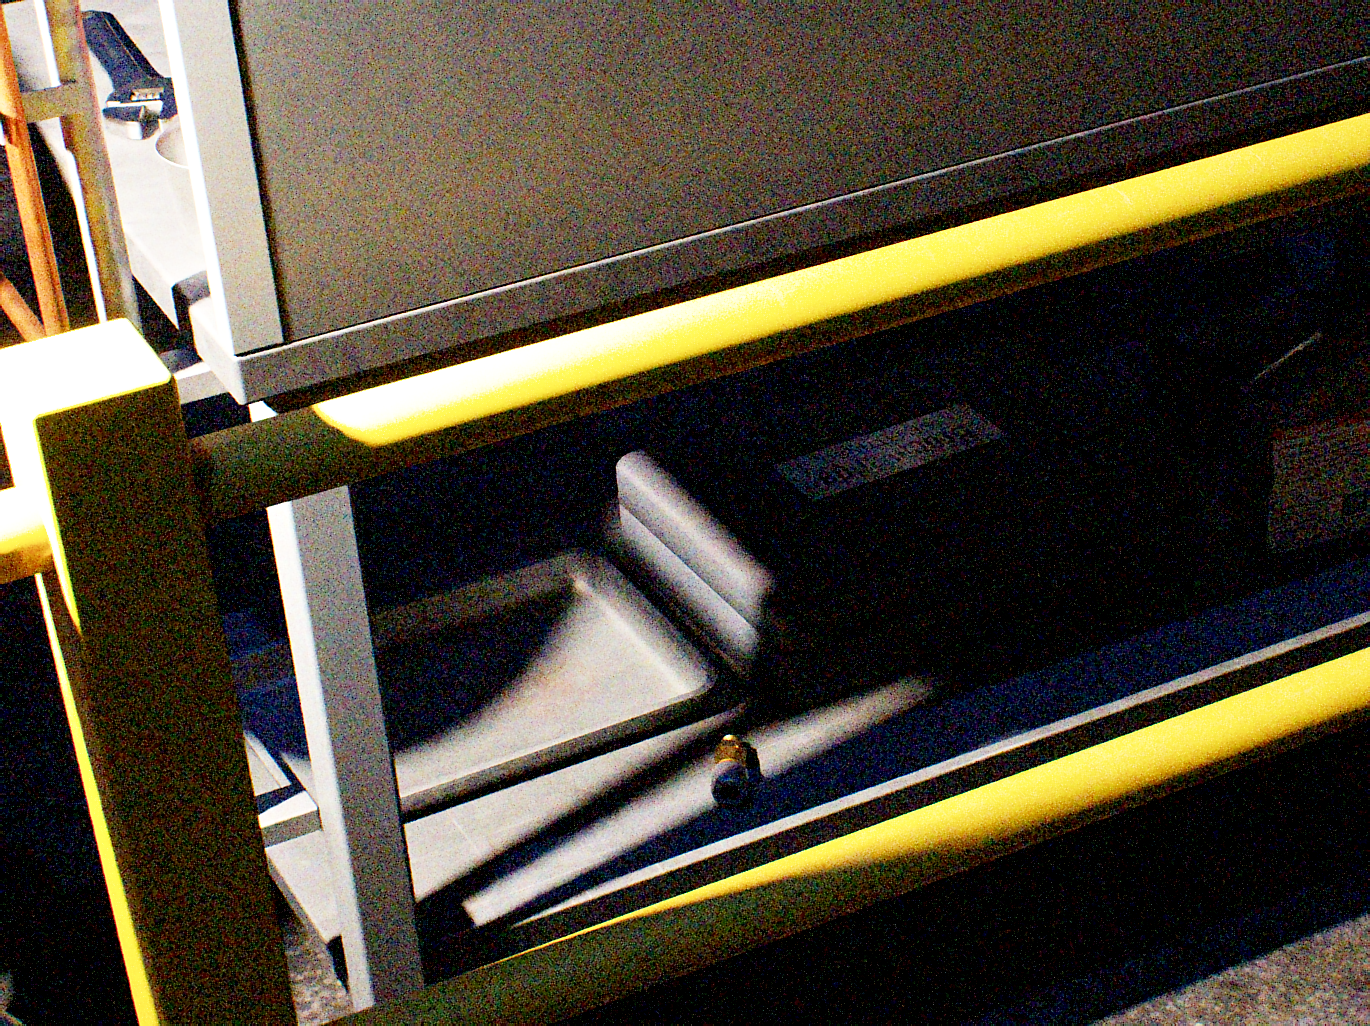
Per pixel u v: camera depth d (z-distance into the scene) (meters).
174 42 1.482
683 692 2.197
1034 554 2.217
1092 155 1.800
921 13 1.688
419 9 1.535
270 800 1.849
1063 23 1.740
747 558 2.182
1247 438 2.263
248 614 2.304
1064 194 1.845
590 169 1.634
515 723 2.172
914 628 2.190
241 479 1.464
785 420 2.347
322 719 1.760
